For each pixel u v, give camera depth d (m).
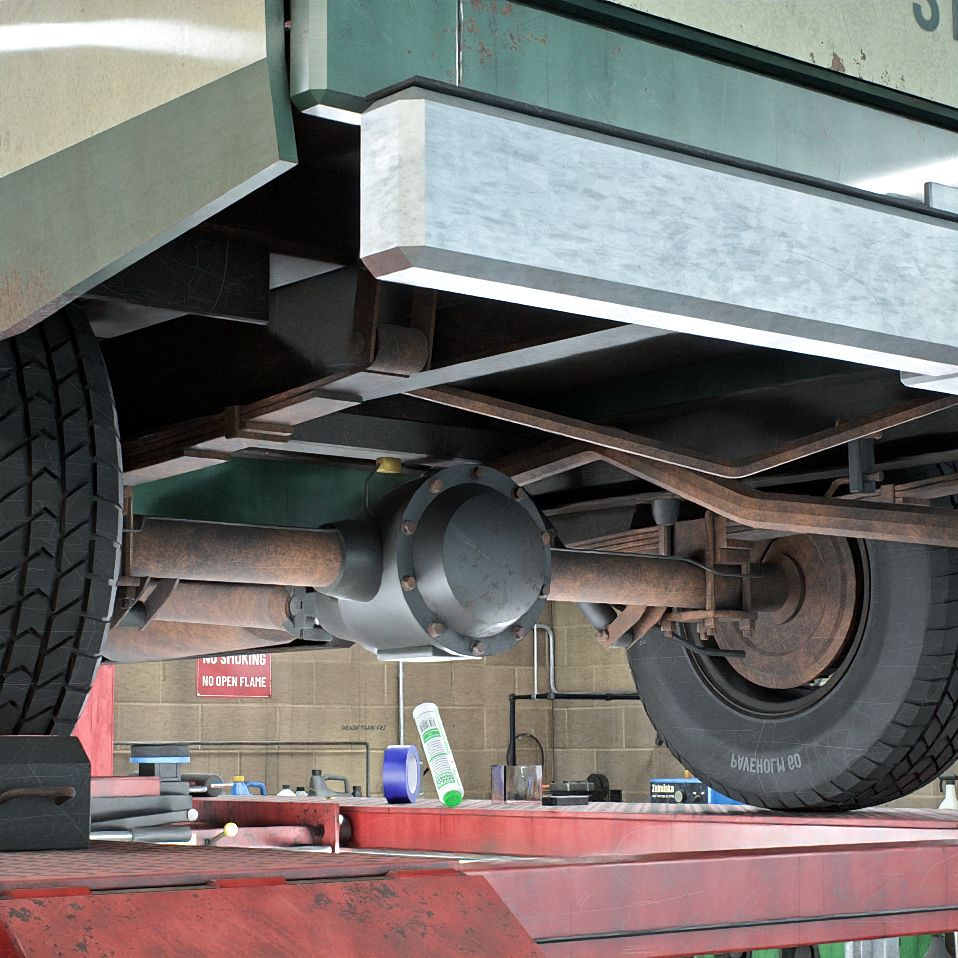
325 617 3.129
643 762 9.970
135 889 1.715
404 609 2.839
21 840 2.163
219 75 1.686
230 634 3.778
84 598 2.243
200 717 9.175
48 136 1.903
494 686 10.266
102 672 6.634
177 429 2.412
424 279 1.604
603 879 2.127
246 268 2.244
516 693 10.355
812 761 3.316
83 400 2.260
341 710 9.661
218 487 3.958
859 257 1.879
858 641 3.291
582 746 10.307
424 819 3.907
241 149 1.670
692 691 3.546
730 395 3.176
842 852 2.366
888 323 1.896
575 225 1.656
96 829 3.832
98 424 2.272
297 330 2.393
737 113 1.945
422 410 3.592
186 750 4.072
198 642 3.876
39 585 2.194
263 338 2.446
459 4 1.739
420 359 2.160
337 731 9.634
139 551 2.641
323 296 2.359
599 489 3.470
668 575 3.239
